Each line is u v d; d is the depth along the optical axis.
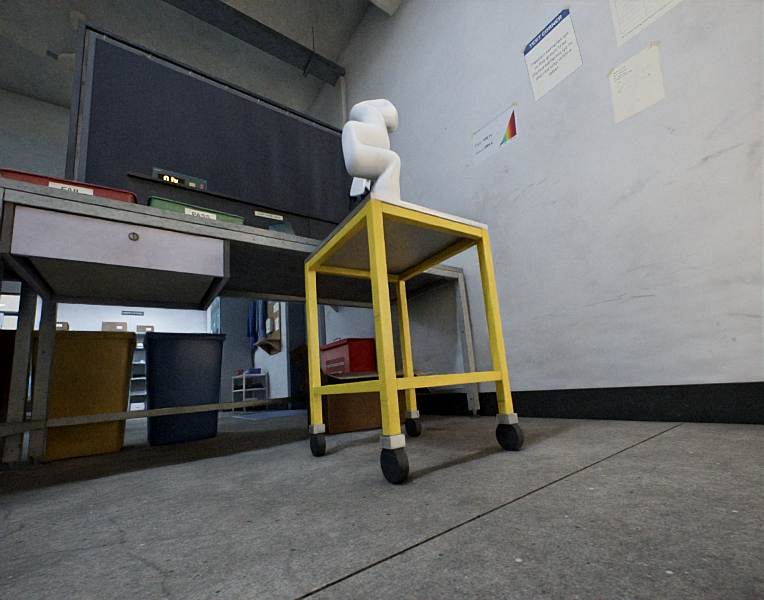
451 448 0.945
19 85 3.123
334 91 3.171
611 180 1.241
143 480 0.869
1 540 0.530
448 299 1.889
